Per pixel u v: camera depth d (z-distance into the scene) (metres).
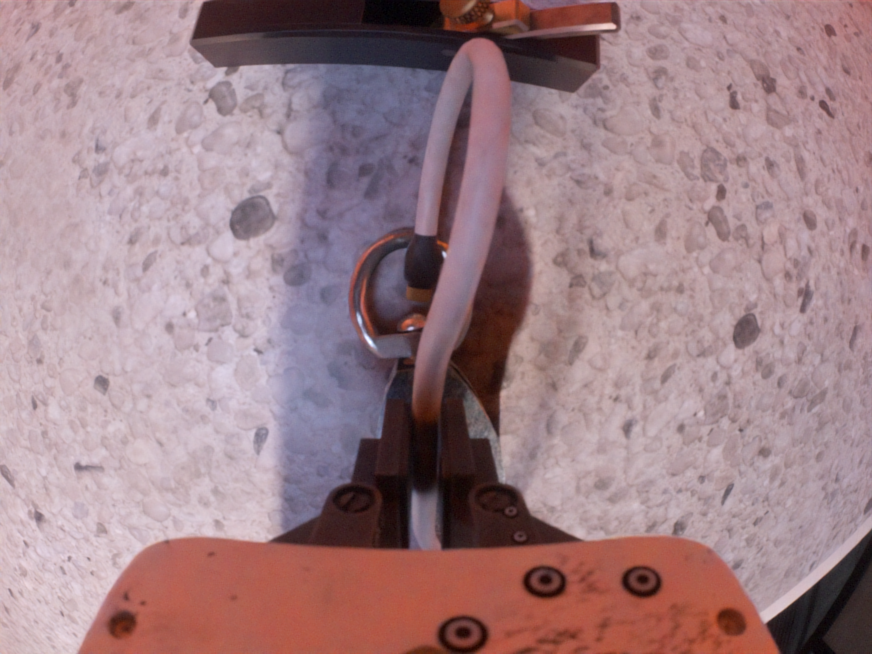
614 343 0.194
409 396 0.167
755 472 0.210
